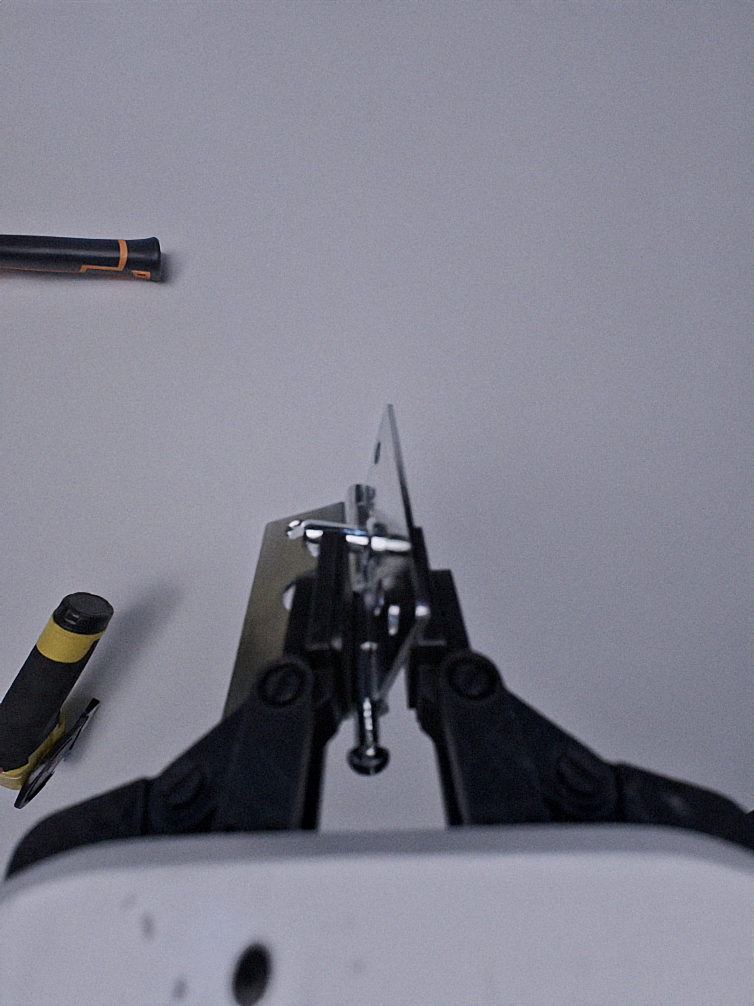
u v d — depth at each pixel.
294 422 0.434
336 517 0.166
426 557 0.100
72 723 0.444
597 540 0.469
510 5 0.415
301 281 0.423
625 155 0.435
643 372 0.456
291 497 0.441
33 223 0.401
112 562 0.433
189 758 0.071
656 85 0.431
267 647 0.129
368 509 0.148
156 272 0.384
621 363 0.454
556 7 0.418
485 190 0.428
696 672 0.492
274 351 0.427
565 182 0.433
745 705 0.500
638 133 0.434
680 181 0.442
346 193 0.419
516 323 0.442
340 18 0.405
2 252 0.354
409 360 0.437
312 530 0.120
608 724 0.489
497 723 0.069
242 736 0.069
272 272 0.420
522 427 0.452
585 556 0.470
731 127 0.441
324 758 0.087
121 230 0.407
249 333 0.424
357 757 0.091
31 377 0.412
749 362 0.464
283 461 0.437
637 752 0.495
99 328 0.413
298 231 0.419
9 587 0.428
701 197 0.445
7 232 0.400
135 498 0.429
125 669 0.443
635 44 0.427
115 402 0.420
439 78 0.416
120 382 0.419
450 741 0.068
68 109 0.395
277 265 0.420
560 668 0.479
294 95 0.408
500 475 0.455
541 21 0.418
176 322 0.418
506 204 0.431
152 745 0.453
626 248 0.444
